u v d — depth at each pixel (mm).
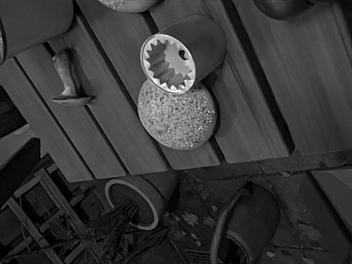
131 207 1453
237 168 1352
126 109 363
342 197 90
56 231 1400
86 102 372
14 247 1346
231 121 301
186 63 261
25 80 433
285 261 1493
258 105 278
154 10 282
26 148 93
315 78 243
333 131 257
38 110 454
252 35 250
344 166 593
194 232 1731
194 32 241
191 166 358
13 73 438
